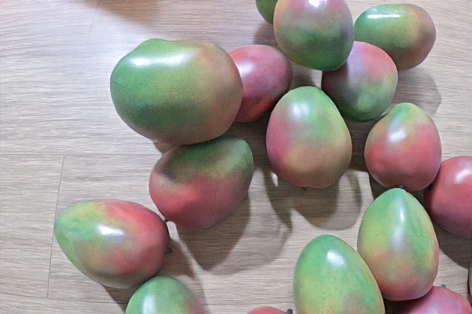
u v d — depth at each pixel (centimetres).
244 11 42.9
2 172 33.4
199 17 42.1
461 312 24.0
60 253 31.1
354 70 30.7
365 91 30.2
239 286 31.3
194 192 25.4
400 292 24.5
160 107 21.0
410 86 40.6
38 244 31.2
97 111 36.6
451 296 25.4
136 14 41.8
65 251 24.1
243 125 37.1
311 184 29.9
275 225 33.5
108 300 30.0
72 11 41.6
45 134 35.3
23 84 37.3
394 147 28.3
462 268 32.9
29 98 36.7
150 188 27.0
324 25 26.3
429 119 30.1
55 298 29.6
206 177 25.7
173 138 23.4
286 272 32.0
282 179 35.2
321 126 27.8
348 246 25.9
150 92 20.5
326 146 27.8
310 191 35.0
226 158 26.8
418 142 27.7
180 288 25.4
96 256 22.2
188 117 21.9
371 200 35.0
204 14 42.3
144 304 22.4
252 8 43.2
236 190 27.8
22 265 30.3
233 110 24.7
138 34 40.6
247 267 31.9
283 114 29.3
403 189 29.6
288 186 35.0
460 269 32.9
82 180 33.8
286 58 32.5
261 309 25.5
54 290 29.8
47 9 41.6
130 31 40.7
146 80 20.4
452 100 40.5
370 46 32.5
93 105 36.9
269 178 35.2
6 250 30.7
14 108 36.2
